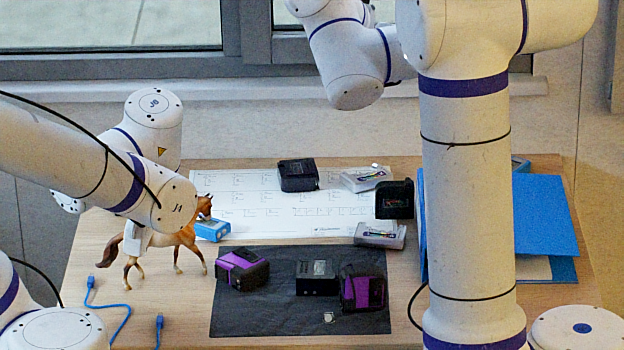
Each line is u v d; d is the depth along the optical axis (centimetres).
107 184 254.5
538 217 313.3
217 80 344.4
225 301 300.9
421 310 297.0
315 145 350.9
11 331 259.6
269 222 326.5
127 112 278.6
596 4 237.8
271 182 341.7
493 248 242.0
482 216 239.8
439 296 246.4
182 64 343.9
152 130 277.5
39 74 345.1
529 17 232.7
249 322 294.5
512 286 246.9
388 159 349.9
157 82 344.1
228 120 348.3
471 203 239.0
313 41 291.4
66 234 361.6
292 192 336.9
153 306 300.0
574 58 341.1
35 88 342.7
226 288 304.9
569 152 351.4
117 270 311.6
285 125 348.7
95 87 342.5
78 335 257.9
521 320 248.6
